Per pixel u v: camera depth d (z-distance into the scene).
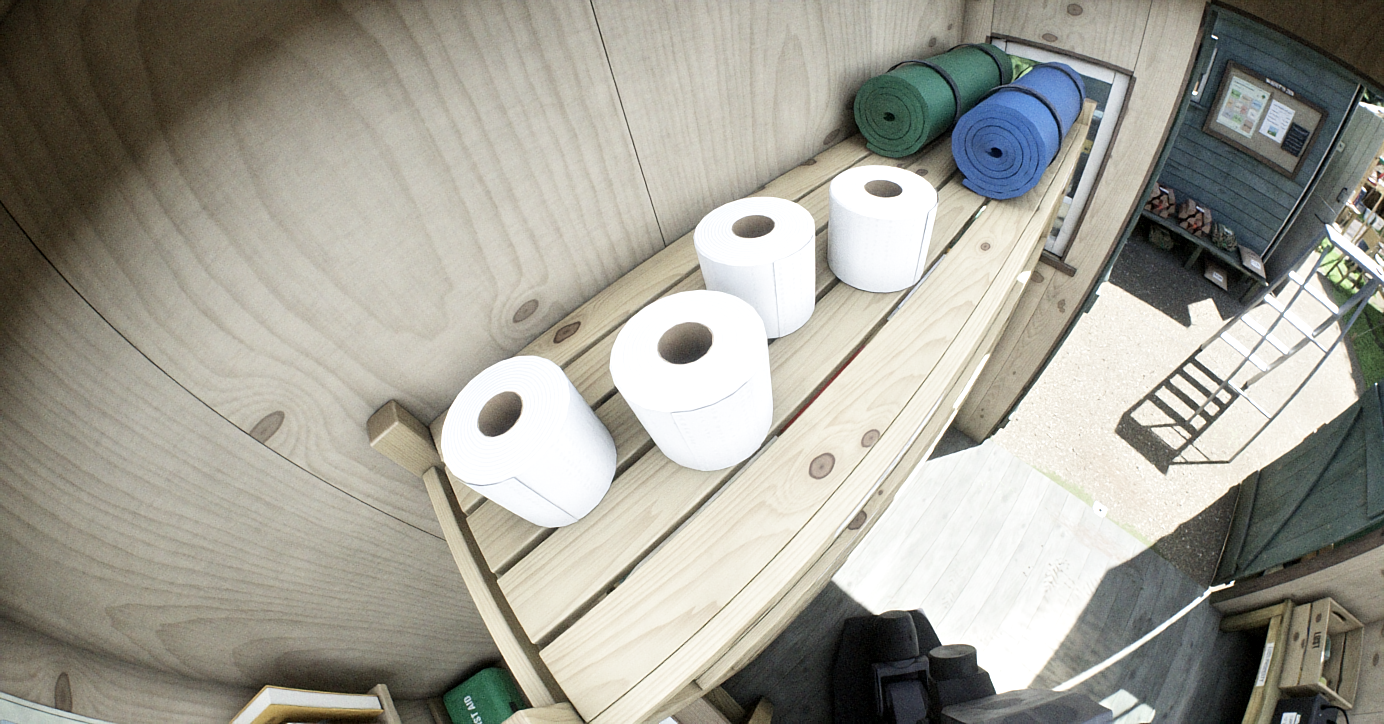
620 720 0.211
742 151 0.548
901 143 0.587
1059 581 1.323
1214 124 1.638
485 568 0.325
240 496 0.253
